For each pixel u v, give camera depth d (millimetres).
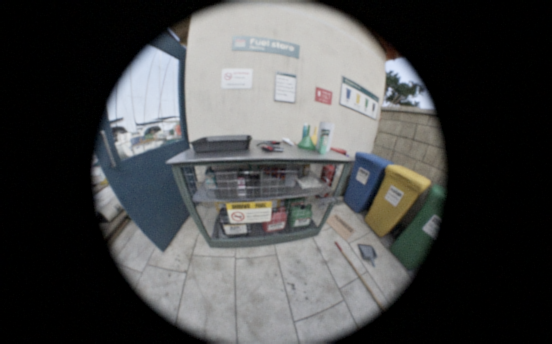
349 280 585
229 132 1026
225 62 691
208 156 523
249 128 1047
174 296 391
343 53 735
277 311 445
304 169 1078
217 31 504
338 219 1270
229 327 318
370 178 1095
